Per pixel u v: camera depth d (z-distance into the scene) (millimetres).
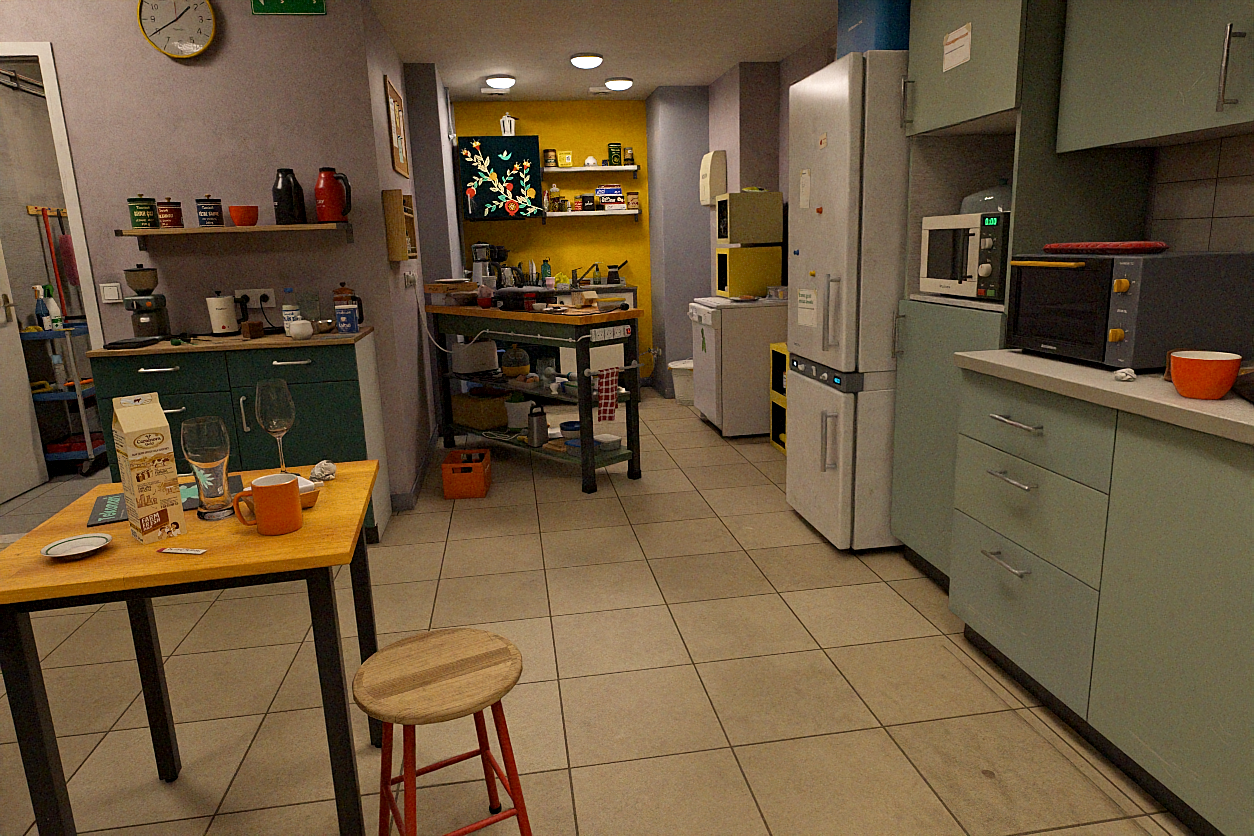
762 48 4753
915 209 2781
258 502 1429
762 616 2641
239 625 2710
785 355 4682
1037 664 2018
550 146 6314
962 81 2382
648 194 6490
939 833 1665
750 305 4799
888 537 3086
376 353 3675
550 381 4471
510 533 3483
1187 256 1769
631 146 6411
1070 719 1997
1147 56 1850
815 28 4334
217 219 3341
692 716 2103
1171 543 1574
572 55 4740
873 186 2784
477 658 1541
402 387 3830
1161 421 1578
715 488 4005
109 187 3361
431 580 3020
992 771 1848
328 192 3350
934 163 2757
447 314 4716
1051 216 2233
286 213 3349
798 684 2234
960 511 2328
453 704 1389
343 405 3228
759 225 4989
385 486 3683
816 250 3079
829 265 2965
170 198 3292
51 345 4954
